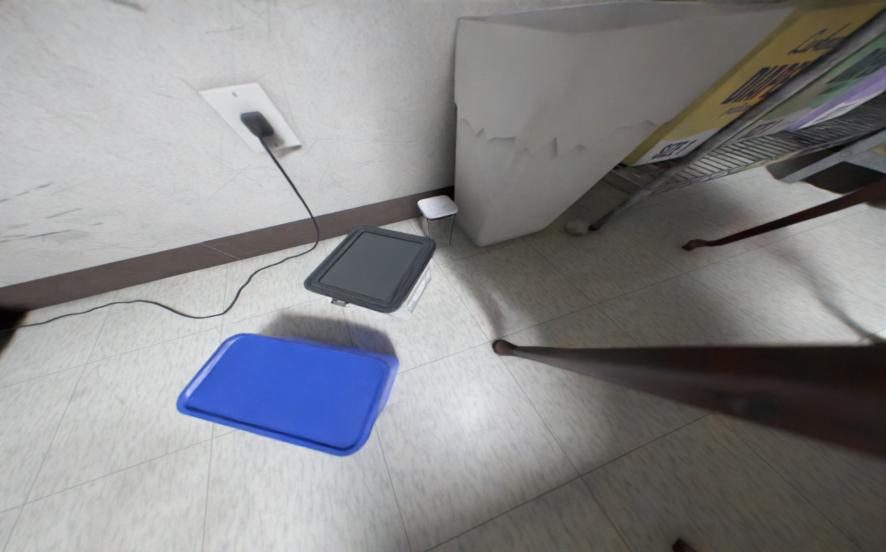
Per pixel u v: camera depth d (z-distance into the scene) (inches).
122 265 17.21
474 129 11.38
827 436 2.45
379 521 10.55
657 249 19.81
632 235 20.96
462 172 15.57
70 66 7.85
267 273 20.01
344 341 15.92
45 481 11.94
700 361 3.58
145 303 18.60
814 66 8.77
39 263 14.86
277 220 18.01
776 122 17.33
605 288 17.64
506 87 8.27
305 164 14.18
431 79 11.86
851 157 21.02
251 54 8.95
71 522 10.96
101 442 12.89
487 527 10.30
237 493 11.34
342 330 16.43
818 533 9.79
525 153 9.76
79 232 13.70
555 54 6.31
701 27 6.54
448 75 11.94
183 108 9.83
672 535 9.93
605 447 11.83
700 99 12.76
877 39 11.92
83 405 14.11
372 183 17.48
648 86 8.01
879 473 10.82
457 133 13.49
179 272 20.09
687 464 11.30
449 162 17.97
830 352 2.51
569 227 20.72
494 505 10.71
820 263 18.22
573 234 21.35
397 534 10.28
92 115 9.16
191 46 8.28
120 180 11.72
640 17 10.15
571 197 16.01
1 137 8.93
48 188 11.05
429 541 10.11
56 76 7.96
